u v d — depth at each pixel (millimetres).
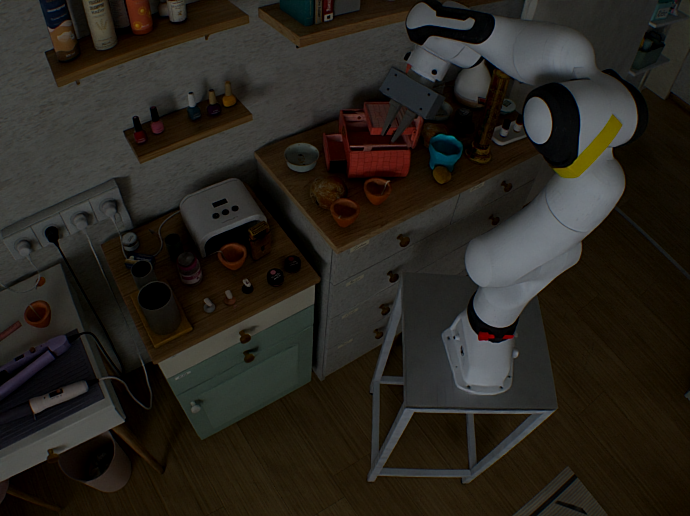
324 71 1424
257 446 1785
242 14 999
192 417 1528
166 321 1155
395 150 1327
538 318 1221
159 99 1196
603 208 670
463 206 1504
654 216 2514
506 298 984
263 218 1362
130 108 1167
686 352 1974
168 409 1868
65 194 1230
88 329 1347
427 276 1304
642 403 1836
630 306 2142
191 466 1732
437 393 1103
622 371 1935
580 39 638
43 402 1046
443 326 1211
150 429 1815
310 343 1604
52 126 1076
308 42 1071
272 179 1457
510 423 1821
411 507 1639
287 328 1444
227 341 1312
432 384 1117
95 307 1591
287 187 1380
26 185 1141
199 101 1268
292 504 1653
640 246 2374
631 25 1836
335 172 1417
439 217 1465
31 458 1079
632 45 2016
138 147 1156
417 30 911
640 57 2145
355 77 1507
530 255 823
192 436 1804
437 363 1150
